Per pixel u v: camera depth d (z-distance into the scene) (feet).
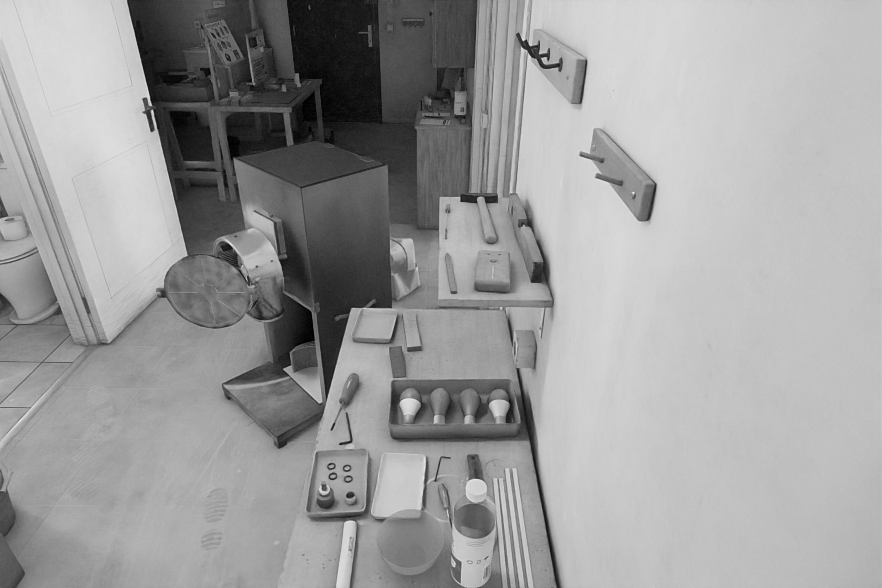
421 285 11.595
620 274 2.337
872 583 0.972
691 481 1.664
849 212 1.040
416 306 10.879
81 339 9.503
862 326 1.004
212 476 7.210
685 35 1.748
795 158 1.199
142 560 6.185
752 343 1.353
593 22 2.808
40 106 7.847
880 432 0.960
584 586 2.824
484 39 11.550
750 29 1.381
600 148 2.504
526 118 4.938
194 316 6.770
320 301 7.177
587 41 2.918
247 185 7.242
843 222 1.055
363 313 5.812
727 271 1.474
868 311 0.990
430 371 5.041
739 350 1.410
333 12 21.216
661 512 1.880
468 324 5.712
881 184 0.965
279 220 6.900
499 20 7.653
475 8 11.728
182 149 19.638
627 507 2.212
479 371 5.053
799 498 1.170
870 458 0.981
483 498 2.937
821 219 1.115
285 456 7.522
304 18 21.311
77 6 8.429
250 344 9.708
